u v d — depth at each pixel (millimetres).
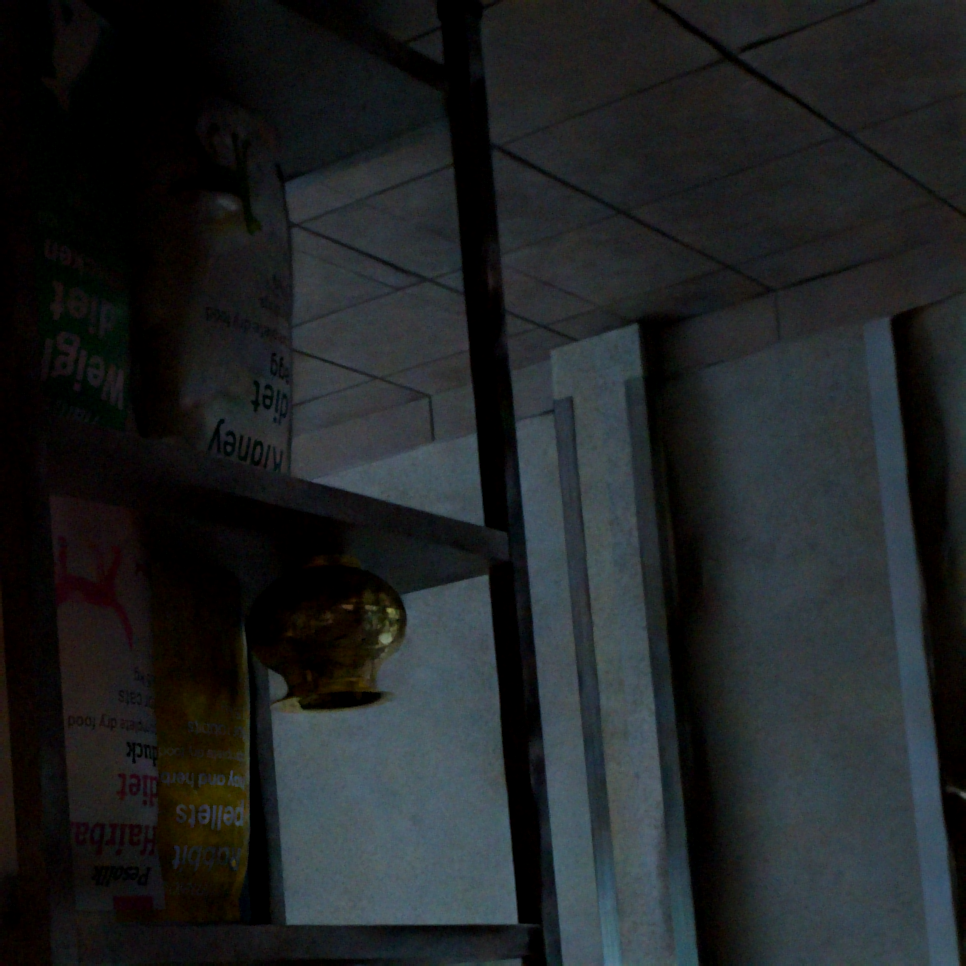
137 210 1964
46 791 1490
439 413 3393
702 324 3091
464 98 2060
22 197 1547
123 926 1538
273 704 1943
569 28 2174
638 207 2673
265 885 2204
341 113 2063
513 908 3279
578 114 2387
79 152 1746
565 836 3223
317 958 1710
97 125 1773
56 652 1515
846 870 2926
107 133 1785
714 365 3086
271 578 2019
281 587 1918
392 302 2957
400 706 3434
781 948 2985
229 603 1973
